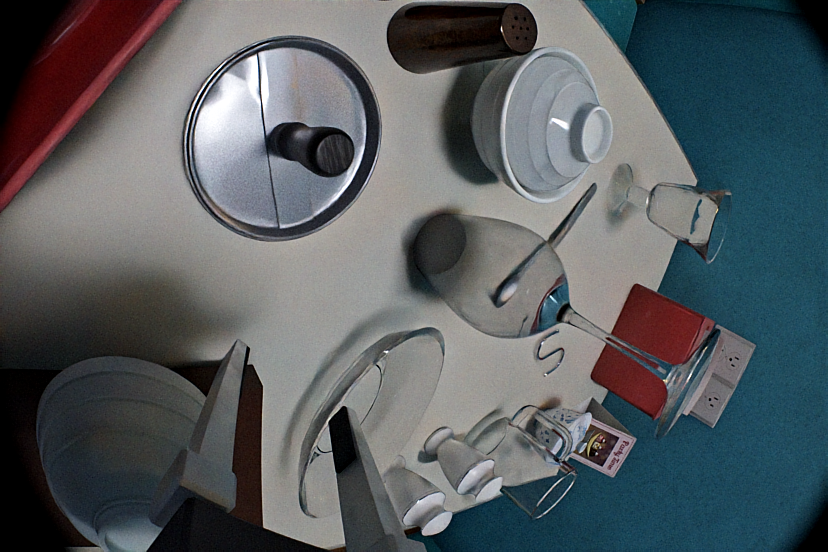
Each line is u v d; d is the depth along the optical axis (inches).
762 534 18.37
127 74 6.10
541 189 11.35
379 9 9.03
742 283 24.74
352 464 5.55
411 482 15.05
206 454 3.24
